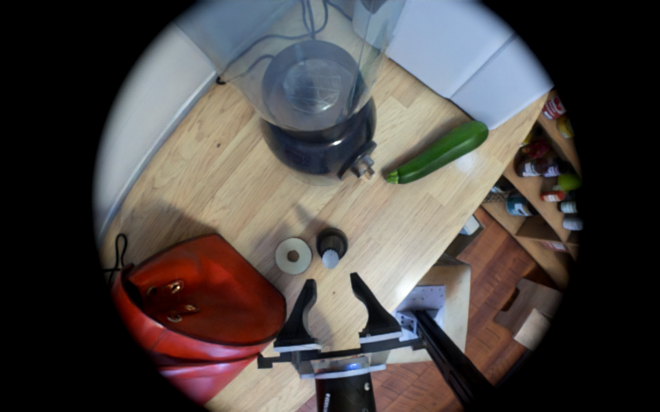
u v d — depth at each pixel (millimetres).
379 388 1259
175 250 274
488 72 275
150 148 375
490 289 1284
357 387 172
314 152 240
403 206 384
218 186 384
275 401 370
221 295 305
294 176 356
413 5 257
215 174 385
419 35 297
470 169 387
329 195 384
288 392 371
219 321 249
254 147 387
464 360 489
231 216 382
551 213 831
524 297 1169
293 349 197
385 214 383
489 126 361
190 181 384
